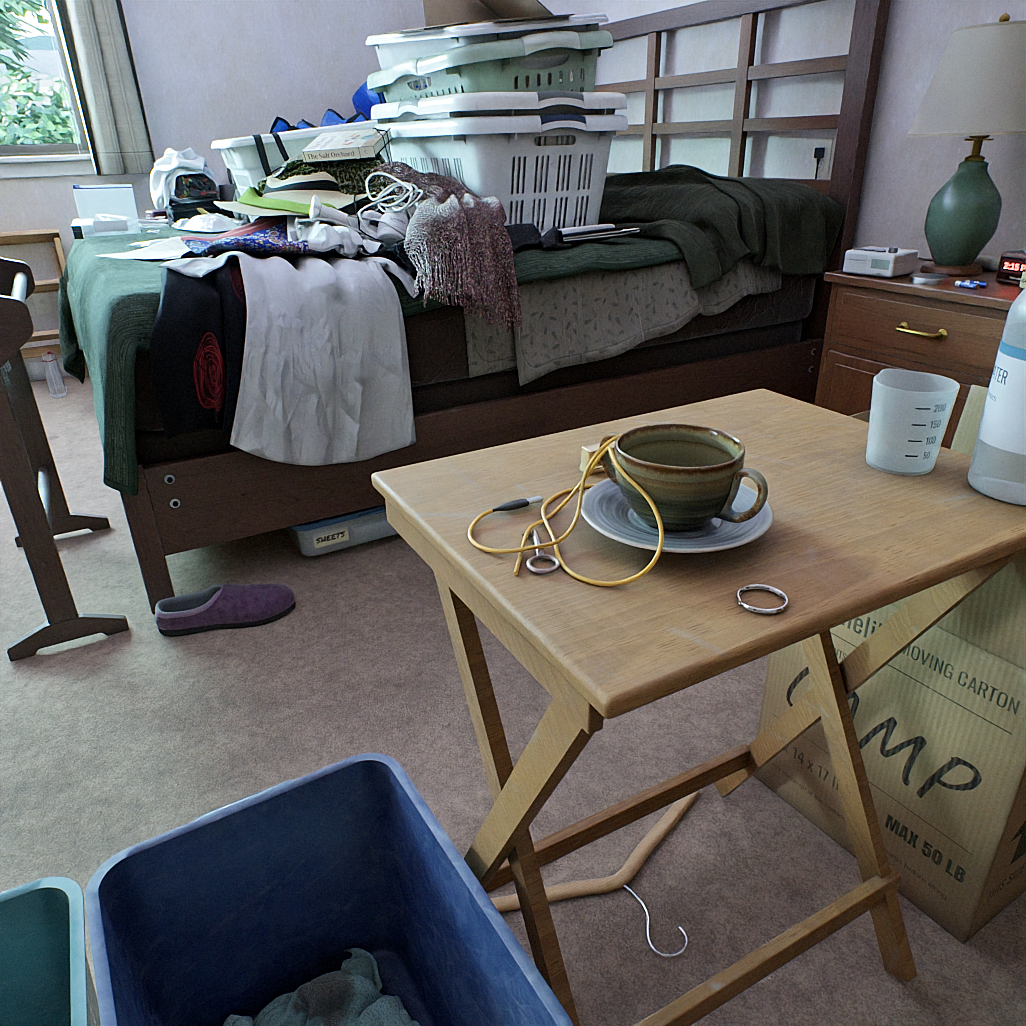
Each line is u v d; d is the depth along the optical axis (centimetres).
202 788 128.6
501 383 202.2
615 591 56.1
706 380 231.9
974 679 89.6
